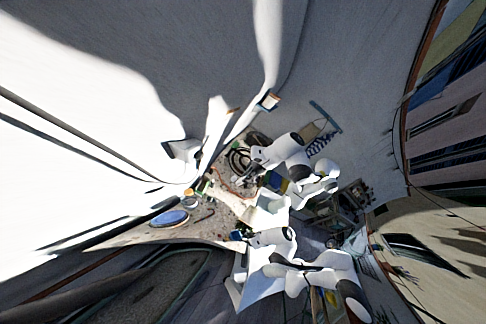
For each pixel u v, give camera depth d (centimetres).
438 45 209.7
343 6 71.6
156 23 20.5
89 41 18.2
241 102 46.4
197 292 84.6
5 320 22.8
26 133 19.8
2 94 16.7
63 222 29.7
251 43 34.7
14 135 19.7
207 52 25.2
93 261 46.4
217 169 75.3
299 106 111.7
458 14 210.6
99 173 25.0
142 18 19.7
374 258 190.6
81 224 31.9
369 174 176.8
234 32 29.4
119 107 20.8
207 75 26.1
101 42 18.5
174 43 21.8
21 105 17.3
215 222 56.6
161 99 22.5
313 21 72.9
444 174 476.6
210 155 59.8
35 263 35.1
